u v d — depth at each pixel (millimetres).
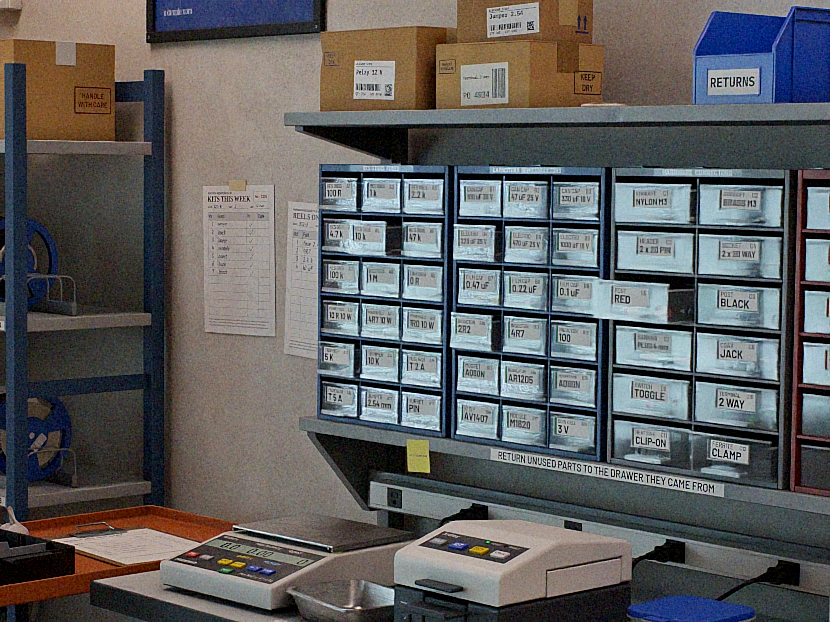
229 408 3866
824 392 2667
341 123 3194
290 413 3731
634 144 3093
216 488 3907
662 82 3047
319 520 3195
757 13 2912
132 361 4095
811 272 2631
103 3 4115
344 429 3275
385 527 3140
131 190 4072
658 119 2718
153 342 3959
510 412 3011
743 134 2940
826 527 2863
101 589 3104
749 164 2934
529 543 2610
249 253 3797
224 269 3856
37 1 4294
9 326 3755
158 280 3958
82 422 4238
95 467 4155
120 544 3558
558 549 2598
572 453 2922
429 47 3129
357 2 3545
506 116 2927
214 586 2975
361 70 3214
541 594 2582
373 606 2908
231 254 3838
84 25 4168
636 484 2824
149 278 3954
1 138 3853
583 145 3170
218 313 3875
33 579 3250
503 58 2989
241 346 3830
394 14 3477
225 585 2957
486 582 2548
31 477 3906
